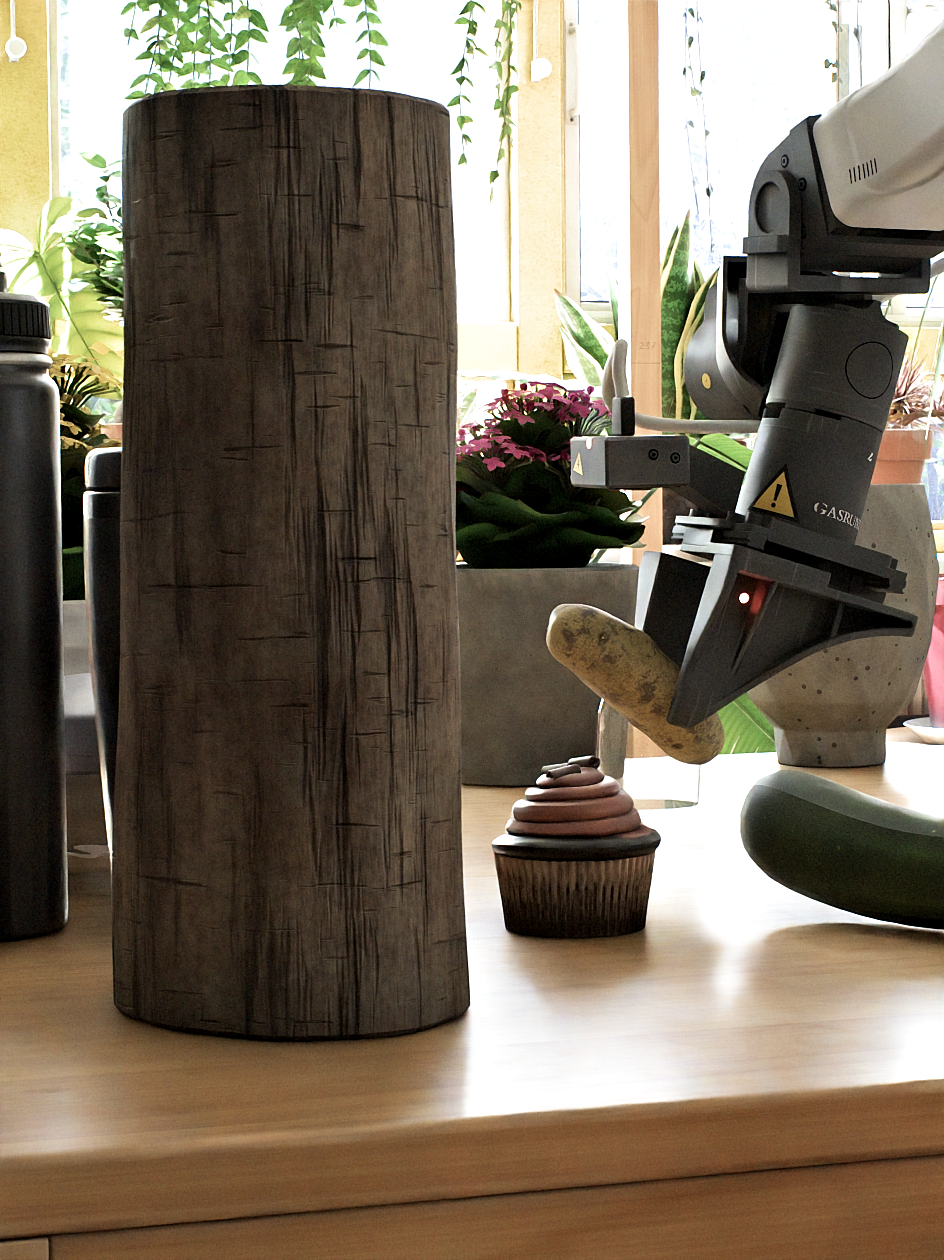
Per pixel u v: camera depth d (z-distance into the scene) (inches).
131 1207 27.25
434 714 32.94
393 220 32.43
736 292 51.65
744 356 50.84
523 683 60.00
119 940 33.98
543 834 39.71
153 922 33.16
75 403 51.08
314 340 32.03
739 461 120.59
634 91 138.29
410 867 32.69
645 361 139.09
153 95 32.46
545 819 39.81
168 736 32.90
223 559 32.25
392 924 32.50
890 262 49.46
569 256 152.89
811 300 51.40
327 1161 27.84
